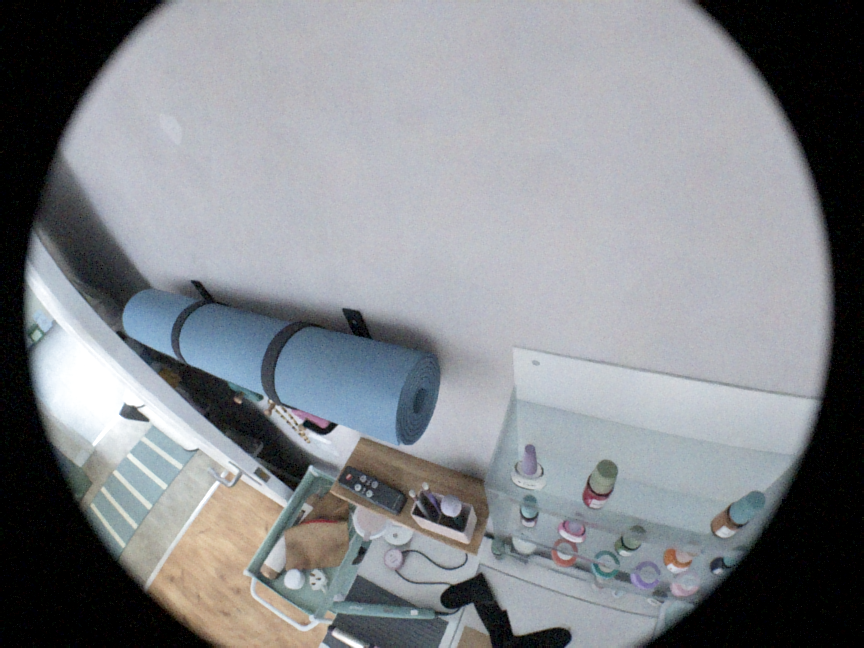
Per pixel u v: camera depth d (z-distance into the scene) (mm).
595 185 232
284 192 360
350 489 725
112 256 742
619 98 190
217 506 1962
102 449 2419
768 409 287
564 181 239
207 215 450
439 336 424
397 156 279
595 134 210
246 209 406
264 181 361
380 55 228
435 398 441
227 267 526
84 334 632
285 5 224
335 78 252
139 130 386
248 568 965
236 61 271
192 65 290
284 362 418
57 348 3704
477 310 365
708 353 282
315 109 277
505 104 220
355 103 260
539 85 204
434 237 321
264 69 268
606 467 287
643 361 320
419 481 727
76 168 532
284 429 1144
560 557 510
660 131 192
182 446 2258
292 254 431
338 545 1028
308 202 356
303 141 305
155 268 664
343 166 307
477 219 289
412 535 1023
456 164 263
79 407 2830
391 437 361
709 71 160
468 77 217
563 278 294
